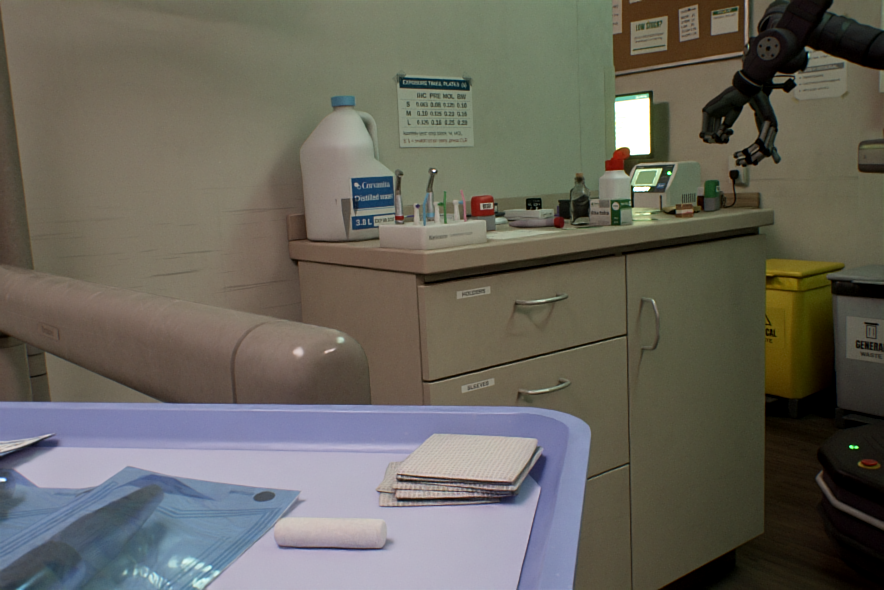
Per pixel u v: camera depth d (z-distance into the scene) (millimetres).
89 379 1401
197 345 511
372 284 1386
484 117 1873
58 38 1325
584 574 1563
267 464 370
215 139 1497
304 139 1605
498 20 1873
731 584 1918
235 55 1506
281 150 1577
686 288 1676
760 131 1809
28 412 422
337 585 258
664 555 1711
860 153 2047
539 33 1952
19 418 423
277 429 393
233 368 478
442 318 1301
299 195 1609
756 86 1740
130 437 408
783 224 3425
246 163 1537
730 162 3552
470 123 1848
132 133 1408
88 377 1399
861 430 2164
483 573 261
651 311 1615
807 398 3105
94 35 1357
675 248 1643
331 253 1471
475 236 1338
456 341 1322
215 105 1491
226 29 1491
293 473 357
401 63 1725
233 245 1536
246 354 466
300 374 434
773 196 3443
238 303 1552
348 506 319
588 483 1547
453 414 376
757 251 1820
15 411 424
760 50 1697
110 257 1404
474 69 1844
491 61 1871
